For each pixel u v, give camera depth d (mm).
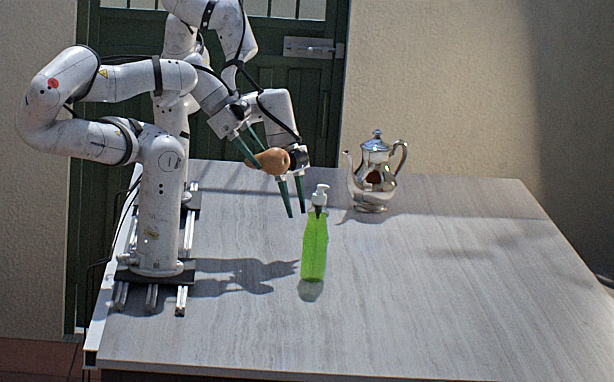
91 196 4708
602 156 4533
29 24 4512
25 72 4543
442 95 4511
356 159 4562
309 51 4500
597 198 4561
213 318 2835
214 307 2901
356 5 4464
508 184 4071
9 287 4689
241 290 3018
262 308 2911
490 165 4551
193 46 3533
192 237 3333
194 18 3350
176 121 3545
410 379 2568
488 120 4522
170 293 2972
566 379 2581
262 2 5931
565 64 4477
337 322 2849
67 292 4759
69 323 4781
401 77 4505
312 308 2926
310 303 2957
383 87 4513
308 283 3088
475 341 2771
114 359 2585
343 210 3701
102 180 4696
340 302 2973
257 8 5937
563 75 4485
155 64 3036
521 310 2968
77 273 4734
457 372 2602
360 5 4464
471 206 3806
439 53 4485
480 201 3863
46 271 4673
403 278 3155
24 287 4687
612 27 4448
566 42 4463
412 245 3415
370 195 3659
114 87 3023
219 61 4589
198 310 2877
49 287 4684
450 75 4498
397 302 2989
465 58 4485
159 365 2582
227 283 3059
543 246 3455
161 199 2975
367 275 3165
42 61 4534
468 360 2665
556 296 3070
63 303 4722
